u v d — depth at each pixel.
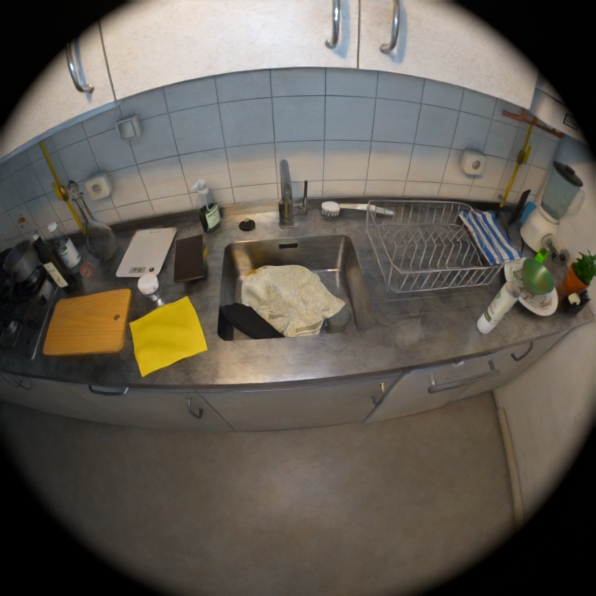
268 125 0.763
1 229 0.843
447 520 0.995
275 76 0.641
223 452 1.317
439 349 0.669
